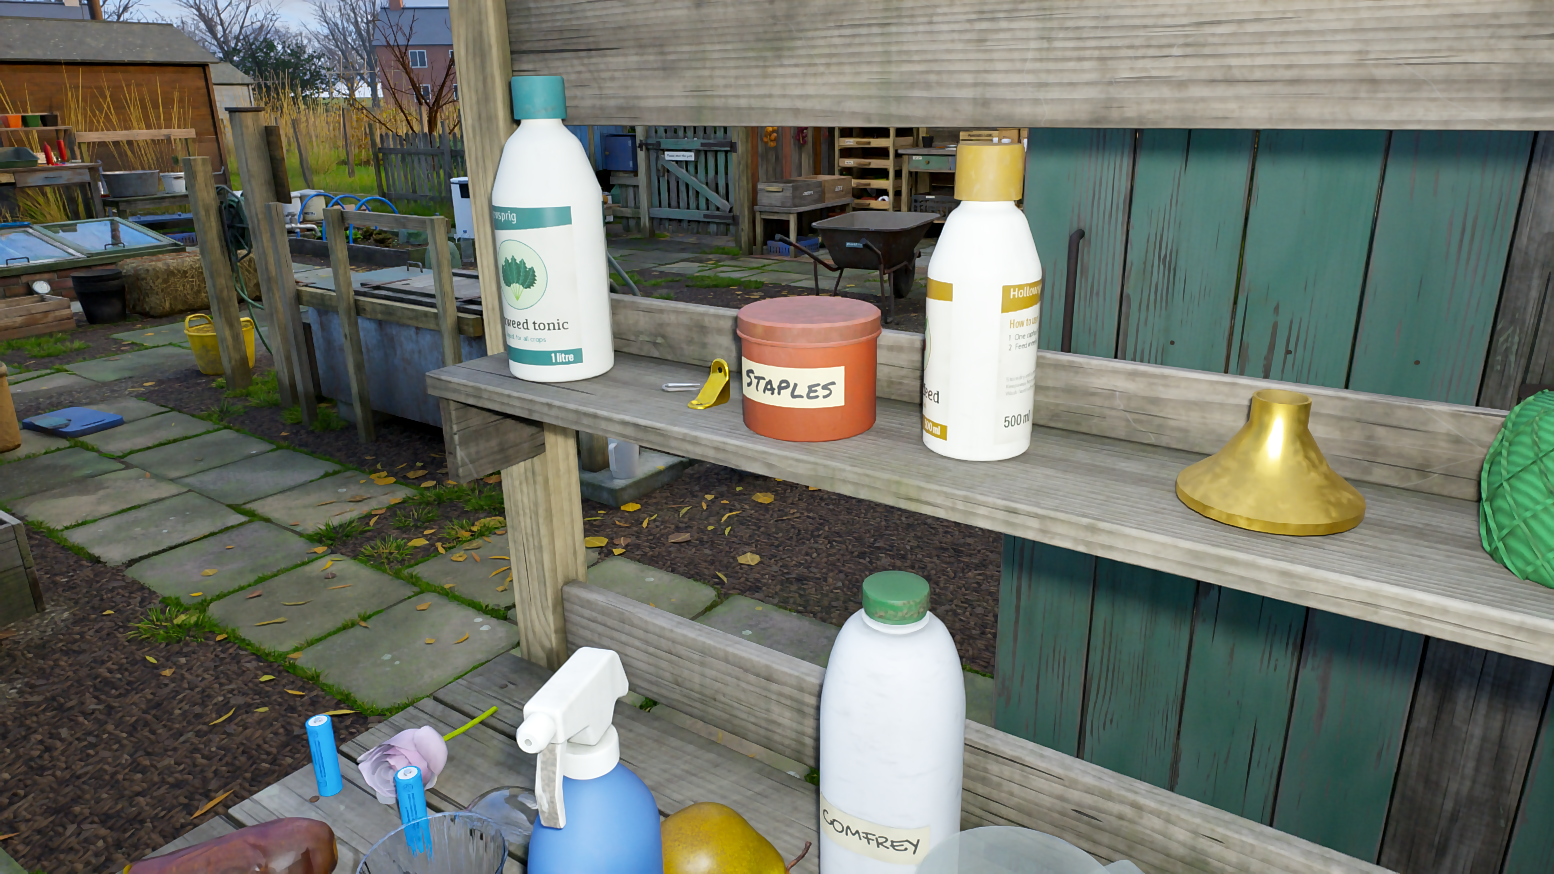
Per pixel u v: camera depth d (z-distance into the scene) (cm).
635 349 85.4
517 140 73.5
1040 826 73.3
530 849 56.3
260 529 331.0
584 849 54.5
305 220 1076.2
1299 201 113.9
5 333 599.3
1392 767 128.3
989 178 55.5
